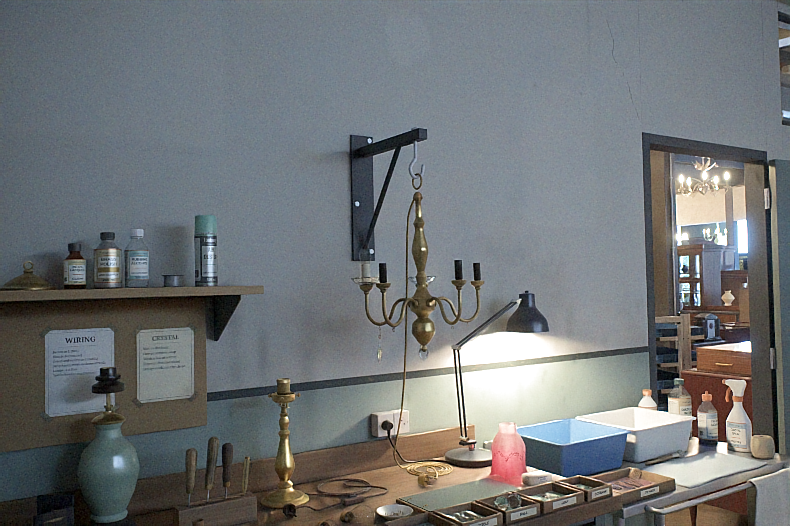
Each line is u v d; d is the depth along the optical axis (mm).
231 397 1988
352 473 2172
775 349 3510
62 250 1763
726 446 2675
